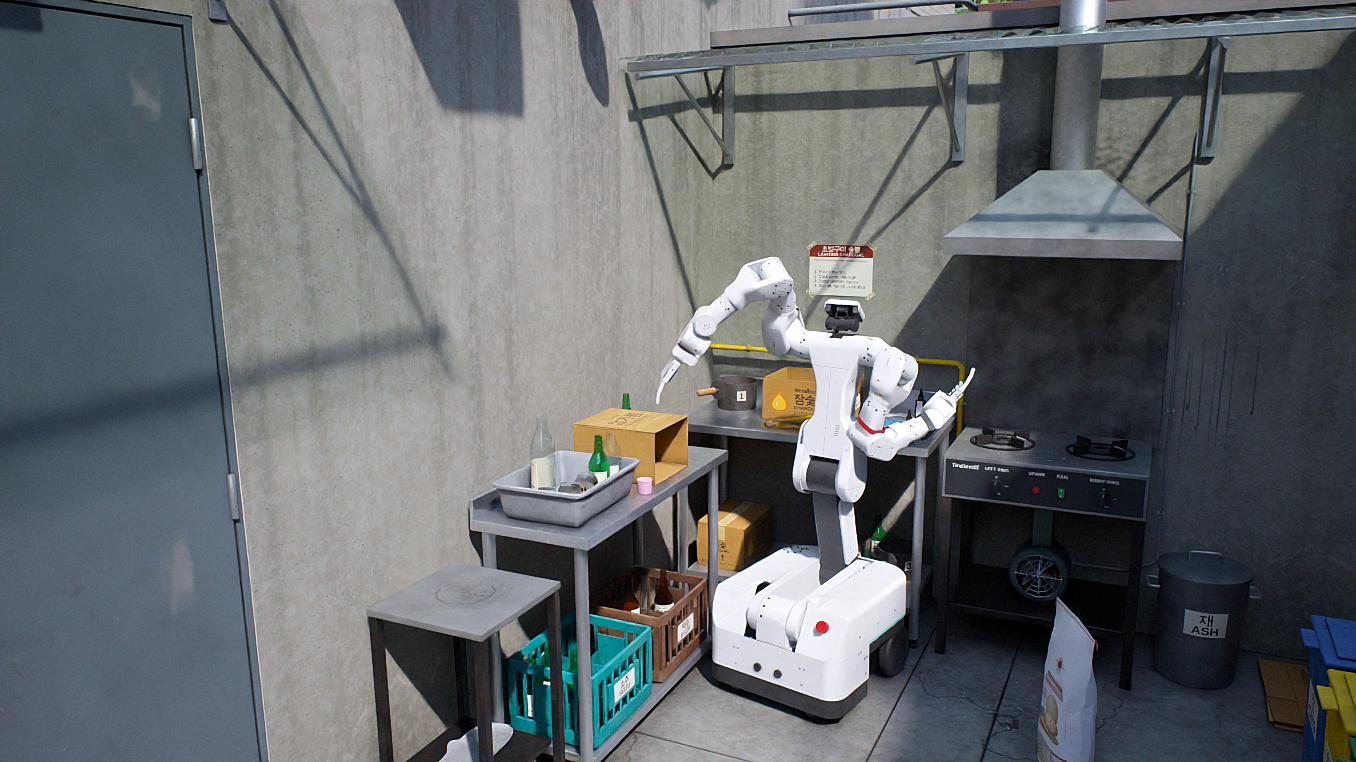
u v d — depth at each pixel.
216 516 2.180
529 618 3.338
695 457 3.570
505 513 2.950
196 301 2.091
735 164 4.323
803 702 3.324
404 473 2.715
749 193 4.321
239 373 2.198
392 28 2.534
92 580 1.933
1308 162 3.431
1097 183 3.424
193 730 2.172
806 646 3.292
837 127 4.103
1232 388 3.664
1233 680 3.572
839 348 3.462
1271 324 3.571
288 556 2.368
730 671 3.494
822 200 4.188
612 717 3.114
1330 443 3.563
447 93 2.745
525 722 3.116
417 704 2.846
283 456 2.329
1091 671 2.816
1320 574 3.656
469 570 2.830
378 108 2.513
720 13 4.308
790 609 3.347
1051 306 3.858
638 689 3.362
